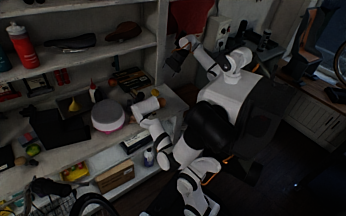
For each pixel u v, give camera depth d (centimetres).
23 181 95.6
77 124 108.9
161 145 84.3
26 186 62.2
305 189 197.0
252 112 65.1
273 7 248.7
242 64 69.3
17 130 116.0
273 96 67.7
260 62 85.9
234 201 181.5
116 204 169.6
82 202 114.7
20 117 123.0
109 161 138.7
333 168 194.6
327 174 189.0
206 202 144.9
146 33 140.4
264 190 192.0
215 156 94.1
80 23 122.0
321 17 217.4
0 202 103.2
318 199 170.6
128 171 164.4
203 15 165.4
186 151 68.6
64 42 108.6
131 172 168.4
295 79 231.2
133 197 175.1
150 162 180.0
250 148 73.6
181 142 69.3
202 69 218.1
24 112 120.8
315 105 222.6
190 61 211.3
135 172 181.4
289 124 261.6
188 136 64.7
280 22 258.6
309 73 243.3
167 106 143.3
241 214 173.9
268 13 249.8
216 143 57.4
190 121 60.9
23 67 98.6
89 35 112.9
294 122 248.9
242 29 207.1
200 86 231.4
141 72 162.7
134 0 106.5
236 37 214.1
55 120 97.5
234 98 66.4
